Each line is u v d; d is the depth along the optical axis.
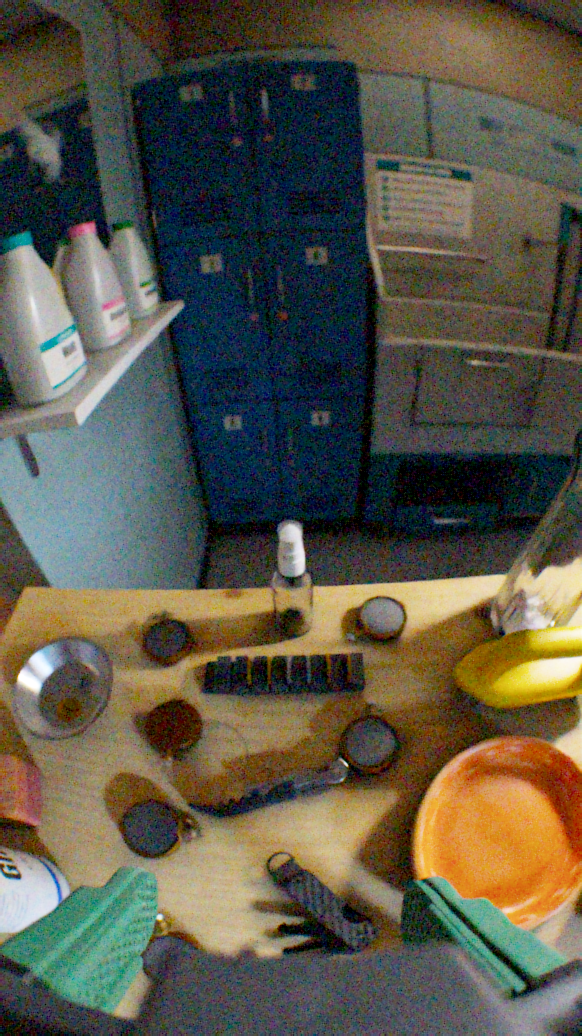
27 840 0.225
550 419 1.233
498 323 1.635
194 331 1.160
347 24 0.755
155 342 1.046
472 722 0.282
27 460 0.496
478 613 0.363
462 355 1.122
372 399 1.297
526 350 1.086
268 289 1.065
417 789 0.250
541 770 0.229
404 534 1.703
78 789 0.265
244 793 0.264
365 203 0.867
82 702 0.324
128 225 0.584
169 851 0.221
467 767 0.244
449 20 0.624
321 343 1.173
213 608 0.403
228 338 1.174
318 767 0.275
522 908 0.149
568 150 0.970
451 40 0.717
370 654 0.347
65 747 0.294
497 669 0.258
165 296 1.119
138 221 0.847
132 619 0.399
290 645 0.363
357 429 1.373
